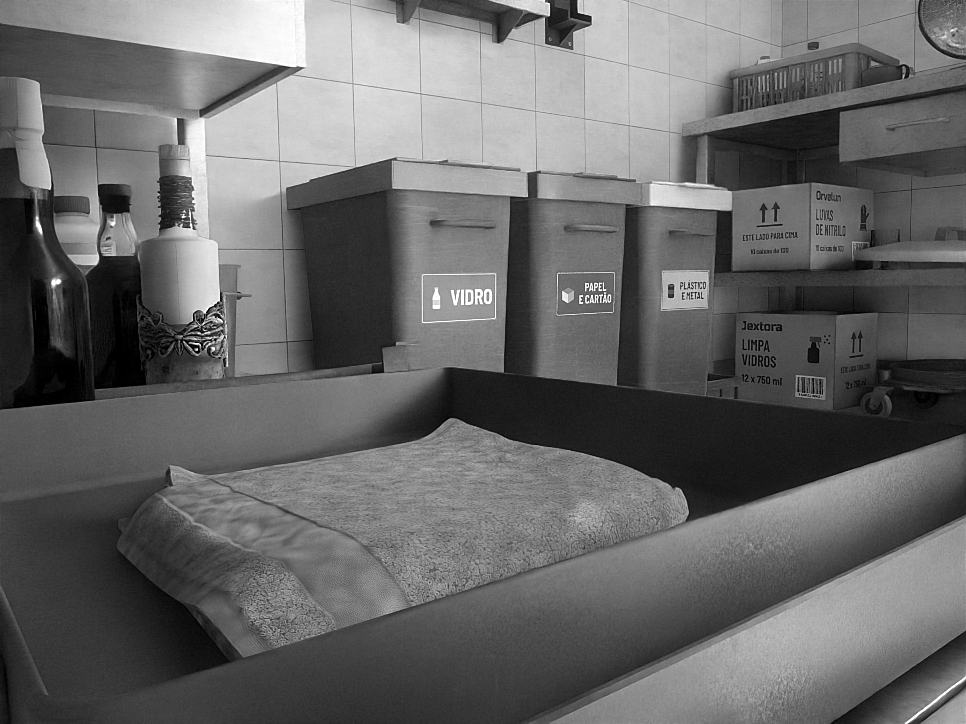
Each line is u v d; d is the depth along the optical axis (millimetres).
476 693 191
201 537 360
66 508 495
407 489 404
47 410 528
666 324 1802
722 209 1862
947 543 294
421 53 1866
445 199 1401
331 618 285
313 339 1657
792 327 2338
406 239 1366
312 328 1655
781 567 270
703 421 505
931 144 1851
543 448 468
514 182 1476
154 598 346
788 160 2656
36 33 940
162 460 576
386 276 1392
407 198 1356
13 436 516
